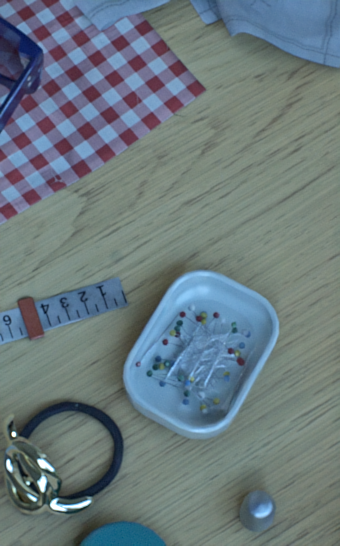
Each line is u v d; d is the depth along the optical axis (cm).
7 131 84.5
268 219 83.3
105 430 78.8
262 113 85.5
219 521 77.3
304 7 87.8
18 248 82.2
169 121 85.2
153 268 82.0
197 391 79.0
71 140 84.5
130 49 86.5
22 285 81.5
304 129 85.3
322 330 81.1
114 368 80.0
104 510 77.3
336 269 82.3
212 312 80.9
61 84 85.6
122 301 81.2
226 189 83.8
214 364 79.2
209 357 79.7
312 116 85.6
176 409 79.0
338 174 84.3
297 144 84.9
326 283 82.0
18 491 76.3
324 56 86.6
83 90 85.5
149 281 81.8
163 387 79.4
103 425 78.9
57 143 84.4
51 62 86.1
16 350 80.2
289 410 79.5
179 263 82.2
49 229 82.6
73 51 86.4
